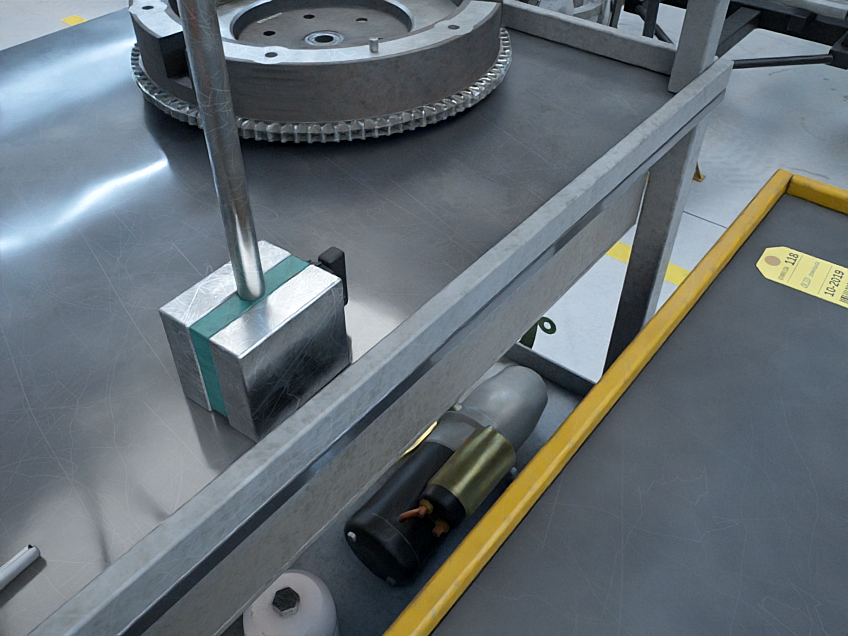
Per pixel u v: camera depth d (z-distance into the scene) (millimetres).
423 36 513
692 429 398
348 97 498
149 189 492
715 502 365
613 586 333
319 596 620
